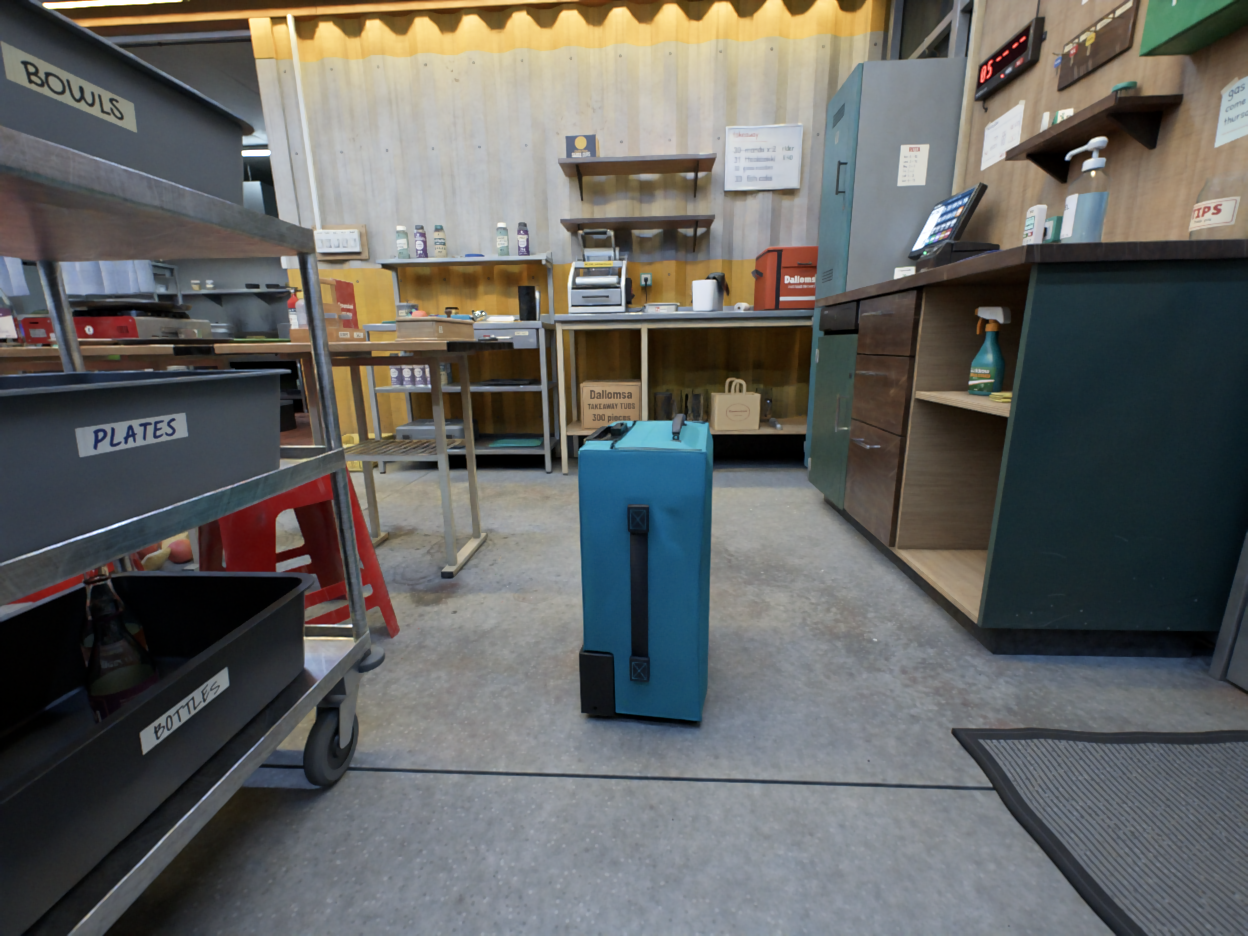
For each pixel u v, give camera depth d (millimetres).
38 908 482
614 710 1031
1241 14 1071
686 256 3189
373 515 1962
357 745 985
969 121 2061
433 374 1576
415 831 808
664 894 710
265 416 749
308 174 3172
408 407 3404
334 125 3095
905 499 1579
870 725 1016
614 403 2941
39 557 431
